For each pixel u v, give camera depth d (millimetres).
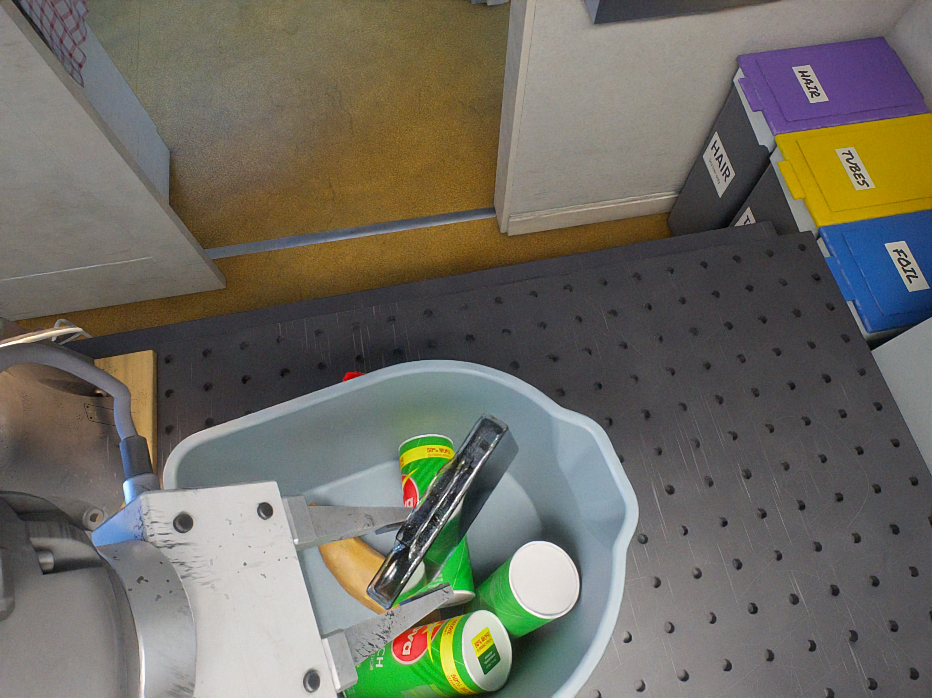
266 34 2048
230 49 2021
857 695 643
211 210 1771
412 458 665
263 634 185
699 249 861
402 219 1759
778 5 1149
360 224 1752
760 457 743
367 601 631
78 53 1232
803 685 647
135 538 177
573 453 524
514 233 1730
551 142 1406
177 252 1464
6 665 106
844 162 1123
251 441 519
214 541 188
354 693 582
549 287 834
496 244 1727
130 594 149
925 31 1186
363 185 1806
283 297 1660
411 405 582
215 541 188
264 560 199
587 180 1574
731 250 857
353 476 728
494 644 534
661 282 837
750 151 1269
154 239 1400
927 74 1198
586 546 525
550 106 1295
